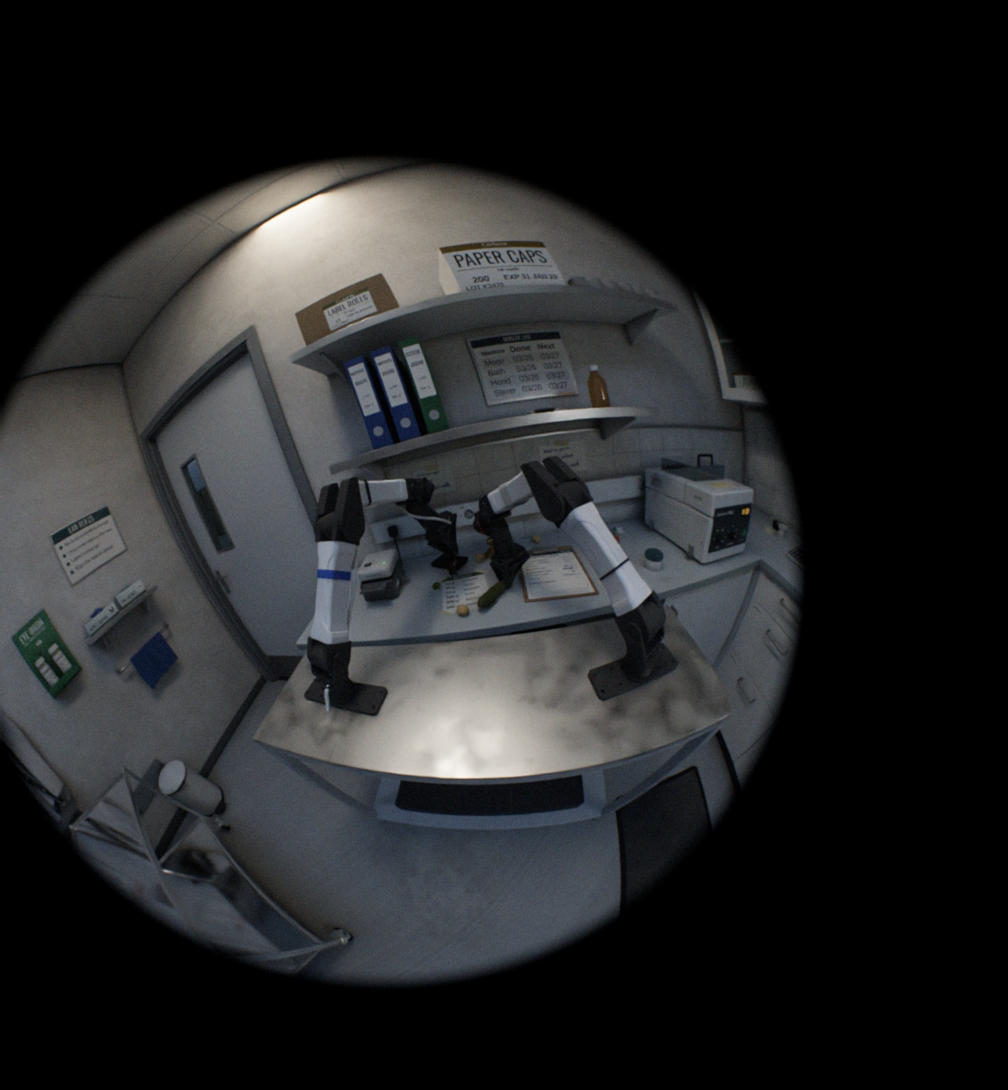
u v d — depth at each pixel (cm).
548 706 36.3
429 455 92.6
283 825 89.4
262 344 78.8
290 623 166.5
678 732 18.6
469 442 87.6
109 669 86.3
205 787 97.7
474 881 50.2
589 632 45.6
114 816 31.9
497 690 43.7
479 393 77.4
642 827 35.2
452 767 33.5
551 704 36.4
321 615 48.8
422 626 73.1
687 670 25.2
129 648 102.1
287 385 88.1
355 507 49.0
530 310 47.8
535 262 30.4
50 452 53.3
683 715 20.0
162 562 134.3
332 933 31.5
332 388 86.5
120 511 105.5
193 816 89.9
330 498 51.8
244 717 169.6
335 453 100.3
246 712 173.7
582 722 30.7
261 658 191.3
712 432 45.0
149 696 105.8
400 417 66.1
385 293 46.4
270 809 98.8
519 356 65.5
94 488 86.8
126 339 66.6
